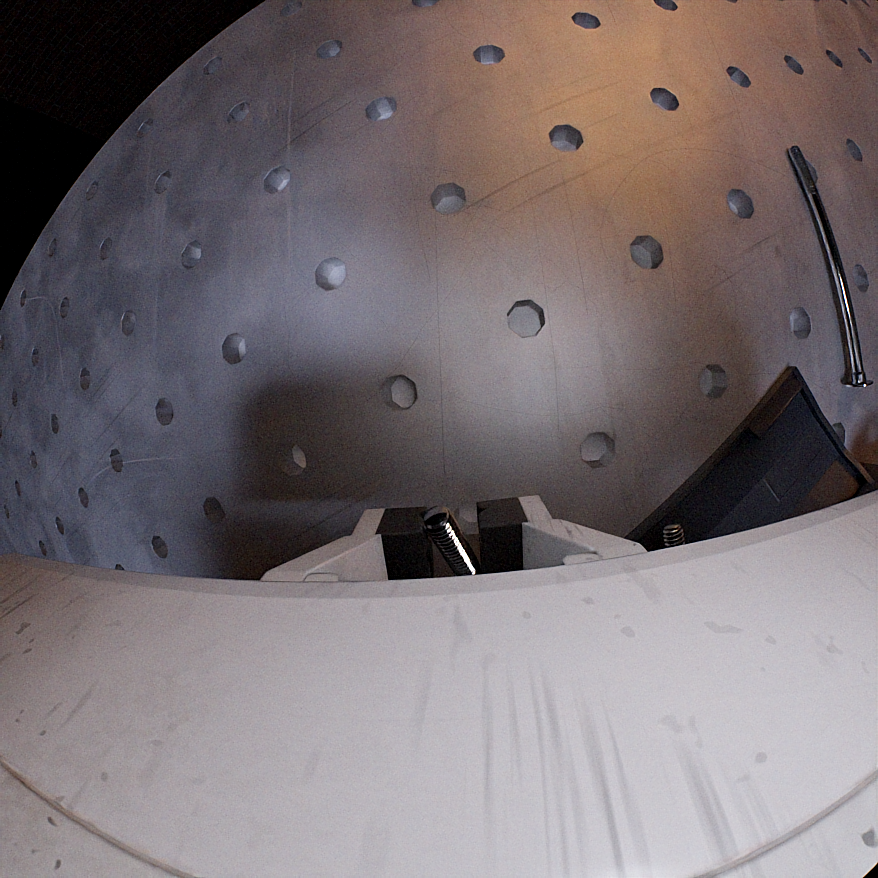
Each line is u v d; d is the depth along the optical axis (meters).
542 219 0.123
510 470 0.137
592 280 0.123
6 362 0.187
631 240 0.118
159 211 0.147
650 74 0.104
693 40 0.095
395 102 0.124
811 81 0.083
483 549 0.078
